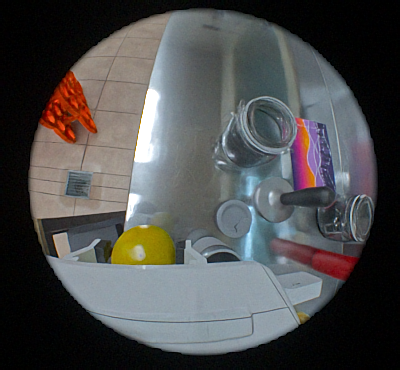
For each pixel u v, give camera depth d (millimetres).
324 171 367
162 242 139
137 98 1211
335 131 401
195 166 305
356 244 308
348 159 362
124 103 1184
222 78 351
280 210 307
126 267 93
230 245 294
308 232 332
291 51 426
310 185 351
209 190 303
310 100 399
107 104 1157
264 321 61
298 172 349
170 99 317
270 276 91
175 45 343
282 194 288
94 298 66
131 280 83
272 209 305
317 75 431
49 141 1024
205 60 351
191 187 297
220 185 309
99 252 125
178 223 282
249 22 416
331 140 391
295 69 411
